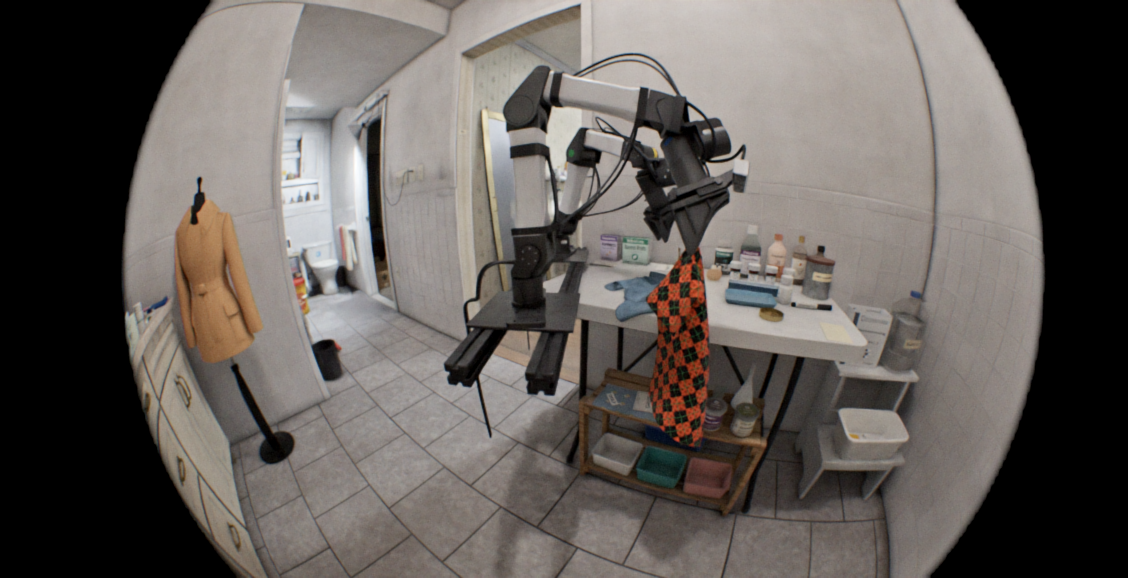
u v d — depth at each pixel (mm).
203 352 398
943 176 456
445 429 1148
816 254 827
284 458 654
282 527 347
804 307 653
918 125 498
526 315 524
